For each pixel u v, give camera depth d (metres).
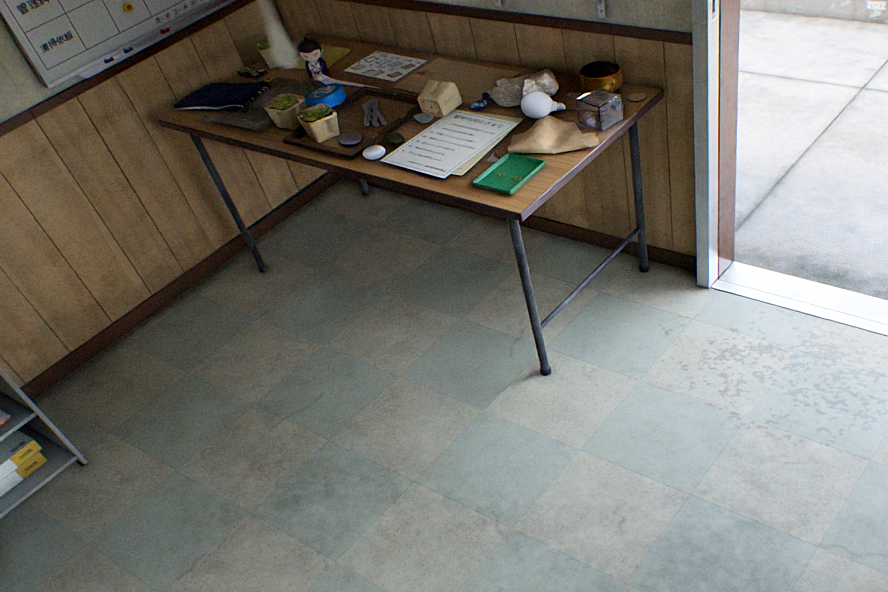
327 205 3.496
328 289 3.087
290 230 3.406
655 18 2.253
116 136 2.796
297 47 2.721
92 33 2.603
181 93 2.919
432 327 2.847
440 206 3.359
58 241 2.774
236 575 2.256
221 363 2.886
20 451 2.509
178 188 3.043
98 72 2.599
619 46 2.375
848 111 3.384
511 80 2.555
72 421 2.795
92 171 2.777
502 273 2.994
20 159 2.589
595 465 2.328
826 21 3.954
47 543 2.438
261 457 2.546
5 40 2.442
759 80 3.666
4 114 2.511
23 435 2.551
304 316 2.997
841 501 2.127
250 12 3.010
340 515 2.344
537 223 3.113
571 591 2.067
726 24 2.179
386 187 3.493
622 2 2.275
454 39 2.706
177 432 2.680
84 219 2.815
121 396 2.845
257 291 3.147
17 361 2.814
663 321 2.692
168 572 2.298
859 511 2.099
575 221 2.996
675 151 2.526
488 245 3.125
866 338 2.504
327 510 2.363
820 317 2.595
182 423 2.705
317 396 2.696
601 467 2.320
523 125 2.365
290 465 2.505
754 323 2.622
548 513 2.240
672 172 2.590
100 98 2.710
